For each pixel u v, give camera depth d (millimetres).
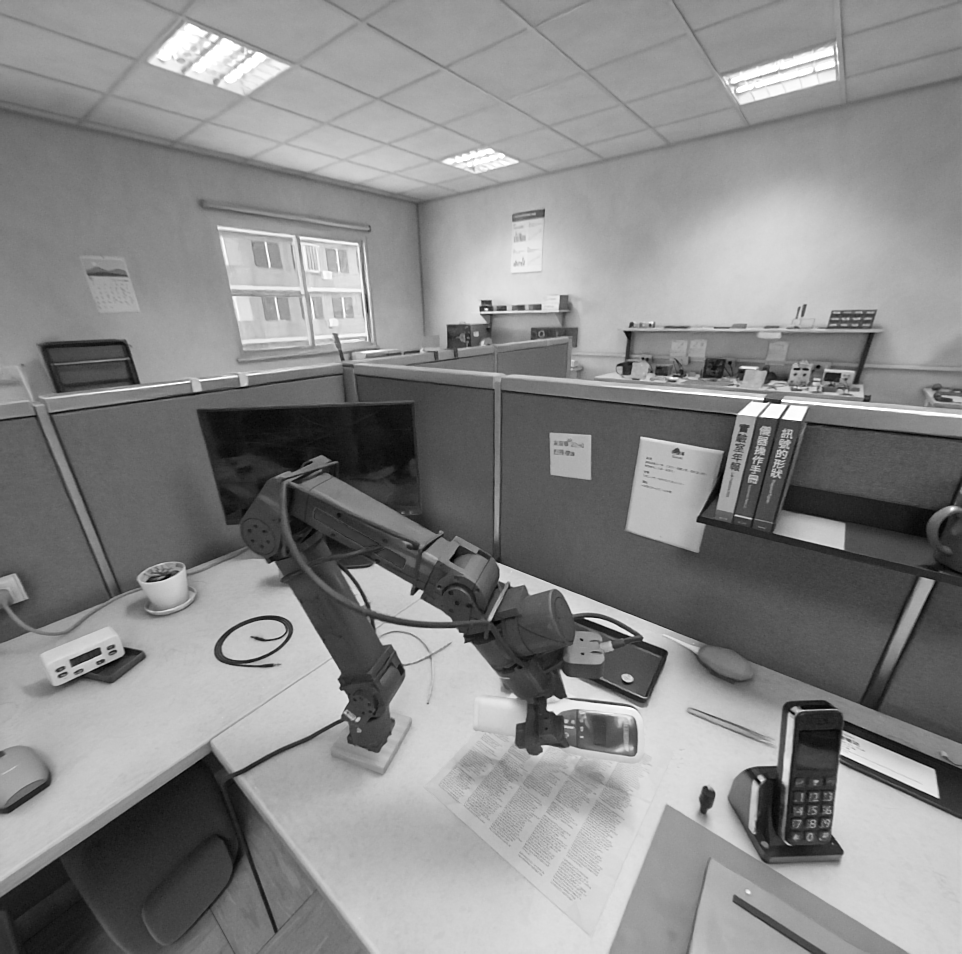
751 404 705
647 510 904
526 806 578
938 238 3071
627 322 4540
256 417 1025
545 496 1058
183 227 3856
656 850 527
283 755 653
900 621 698
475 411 1111
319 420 1042
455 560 502
